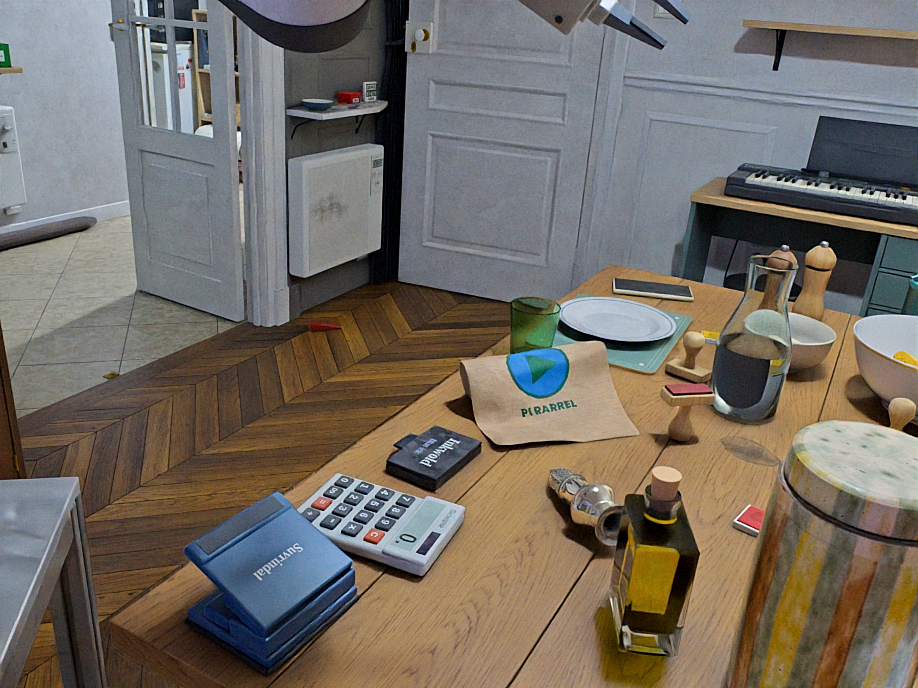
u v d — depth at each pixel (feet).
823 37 9.081
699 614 2.437
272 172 9.922
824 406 3.818
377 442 3.243
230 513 6.838
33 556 2.595
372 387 9.185
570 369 3.585
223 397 8.734
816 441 1.885
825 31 8.433
